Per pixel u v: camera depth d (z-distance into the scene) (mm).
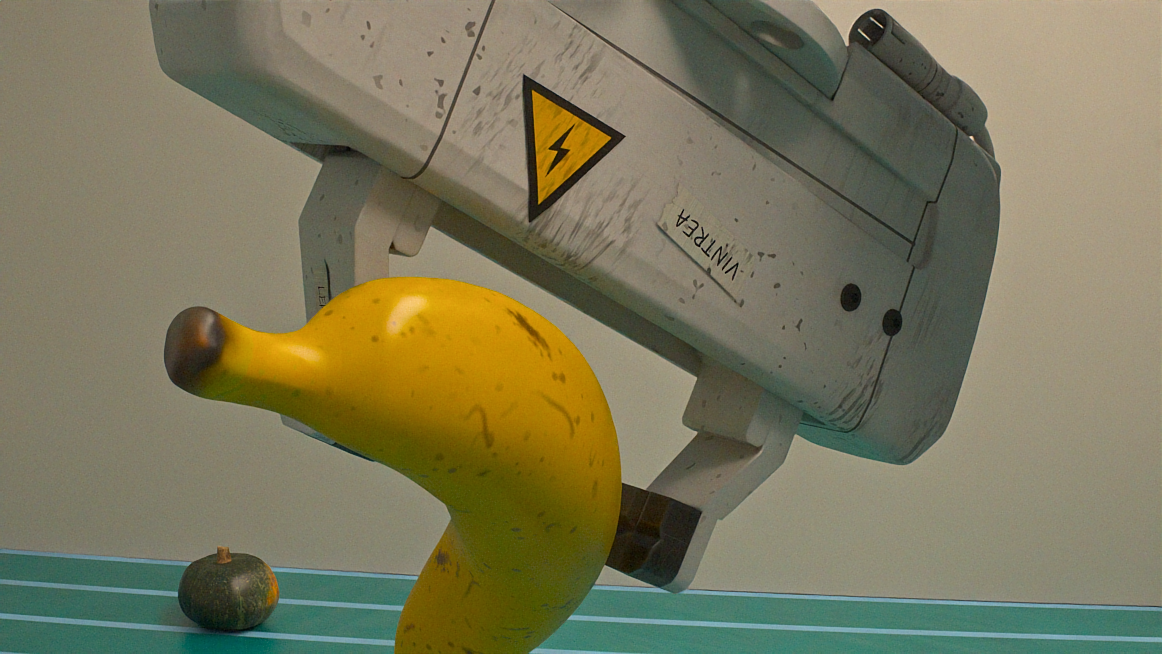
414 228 278
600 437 282
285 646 1119
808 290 330
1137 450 1253
